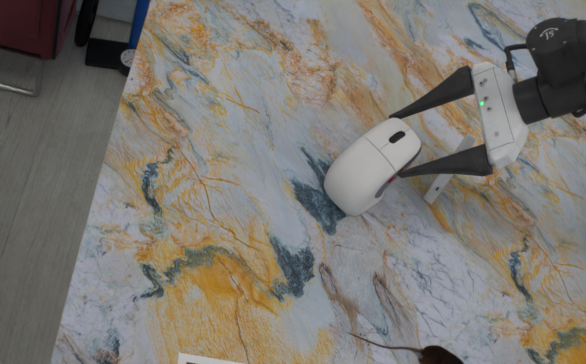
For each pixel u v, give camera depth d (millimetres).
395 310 1062
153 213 1045
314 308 1034
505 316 1100
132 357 940
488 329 1082
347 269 1076
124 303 972
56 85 2225
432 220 1151
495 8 1427
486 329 1081
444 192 1182
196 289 1006
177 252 1026
